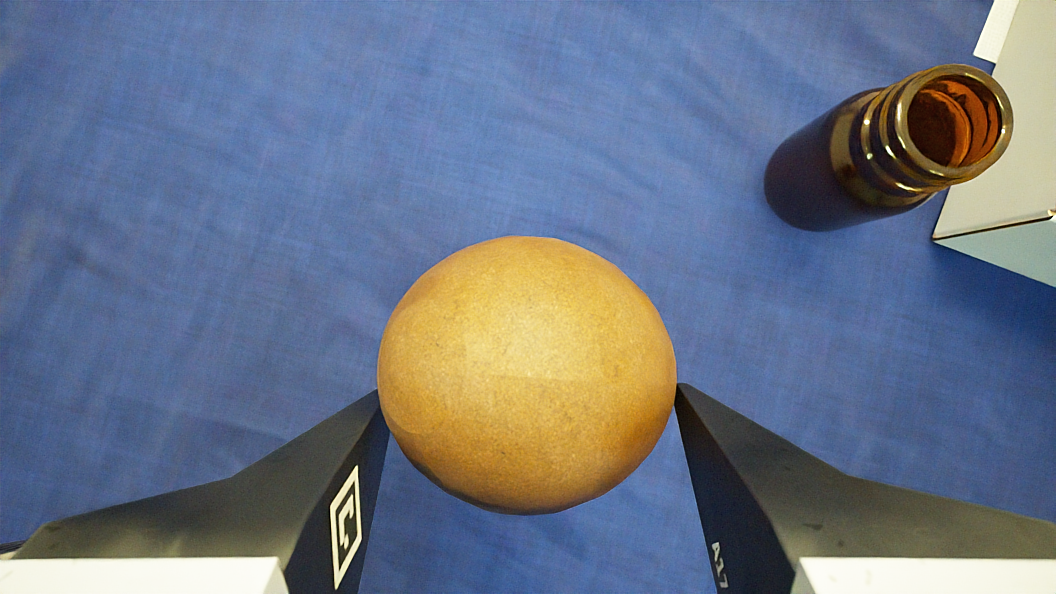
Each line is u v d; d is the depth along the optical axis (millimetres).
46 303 276
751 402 271
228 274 276
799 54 279
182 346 274
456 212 276
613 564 267
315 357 274
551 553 268
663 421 122
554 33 281
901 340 271
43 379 274
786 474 94
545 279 107
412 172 278
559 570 268
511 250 114
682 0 281
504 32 281
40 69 282
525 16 281
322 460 101
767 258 274
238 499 90
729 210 275
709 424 113
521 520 269
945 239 263
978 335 271
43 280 277
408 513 270
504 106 279
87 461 272
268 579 73
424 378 102
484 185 277
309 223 277
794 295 273
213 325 275
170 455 272
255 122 280
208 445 272
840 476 93
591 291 109
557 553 268
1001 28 278
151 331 275
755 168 276
